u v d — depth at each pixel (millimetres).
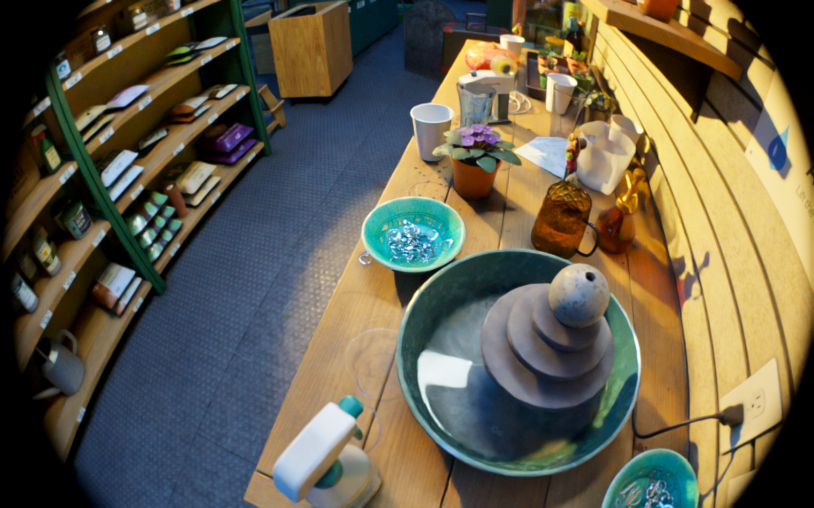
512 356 379
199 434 1176
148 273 1502
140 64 1436
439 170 784
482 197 724
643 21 364
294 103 2899
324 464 218
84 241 1119
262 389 1335
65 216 1039
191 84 1915
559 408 337
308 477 205
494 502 368
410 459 411
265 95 2290
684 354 483
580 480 374
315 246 1834
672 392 438
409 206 634
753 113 323
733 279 379
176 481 1020
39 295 919
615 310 448
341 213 1989
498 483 385
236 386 1335
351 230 1904
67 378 1019
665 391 441
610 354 372
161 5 1240
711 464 295
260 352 1445
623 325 432
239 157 2178
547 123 939
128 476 977
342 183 2160
